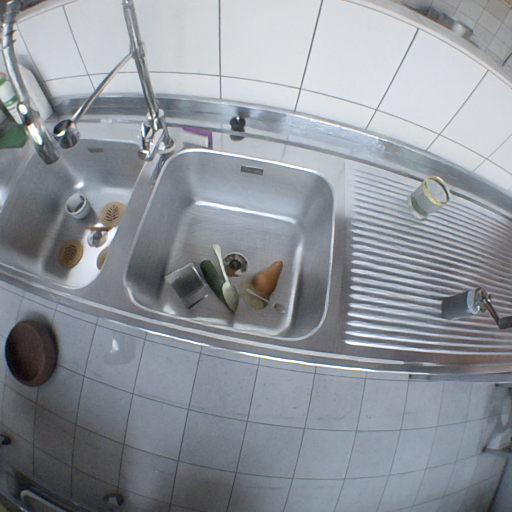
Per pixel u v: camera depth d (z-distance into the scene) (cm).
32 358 116.7
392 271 53.6
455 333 49.2
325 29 39.5
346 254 54.5
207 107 64.5
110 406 113.9
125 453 105.4
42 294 46.9
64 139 27.4
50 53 47.1
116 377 119.7
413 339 48.4
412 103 49.7
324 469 107.7
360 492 101.5
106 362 121.8
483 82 35.1
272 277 71.2
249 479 105.1
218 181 73.4
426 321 50.1
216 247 79.0
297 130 65.4
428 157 61.9
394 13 31.0
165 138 58.8
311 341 48.0
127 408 114.5
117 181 81.8
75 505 69.8
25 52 44.3
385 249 55.5
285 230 83.2
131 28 31.5
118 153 67.4
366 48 40.9
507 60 121.3
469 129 48.9
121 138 62.9
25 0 108.1
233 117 63.3
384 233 56.8
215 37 45.7
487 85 35.2
